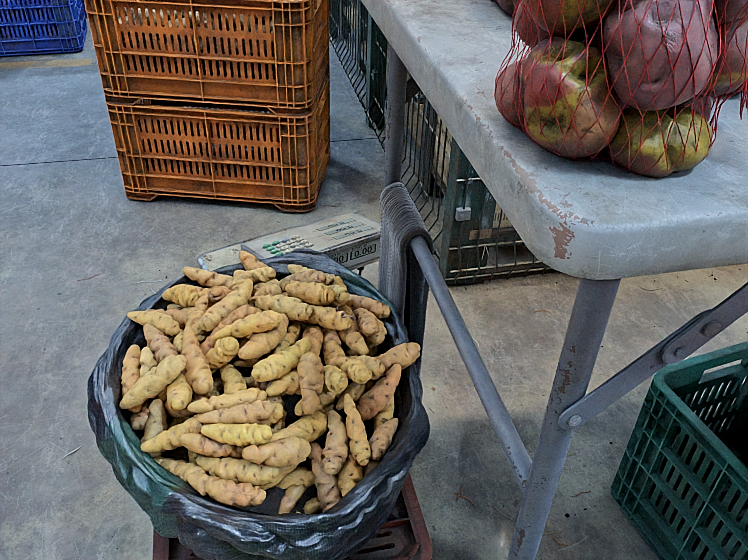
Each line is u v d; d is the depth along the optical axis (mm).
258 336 882
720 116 515
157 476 798
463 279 1865
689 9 372
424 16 682
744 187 432
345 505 778
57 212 2109
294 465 831
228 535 737
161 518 818
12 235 2008
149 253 1956
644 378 552
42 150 2415
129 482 818
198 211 2135
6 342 1659
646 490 1263
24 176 2272
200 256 1763
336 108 2753
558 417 572
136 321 960
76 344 1660
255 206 2166
